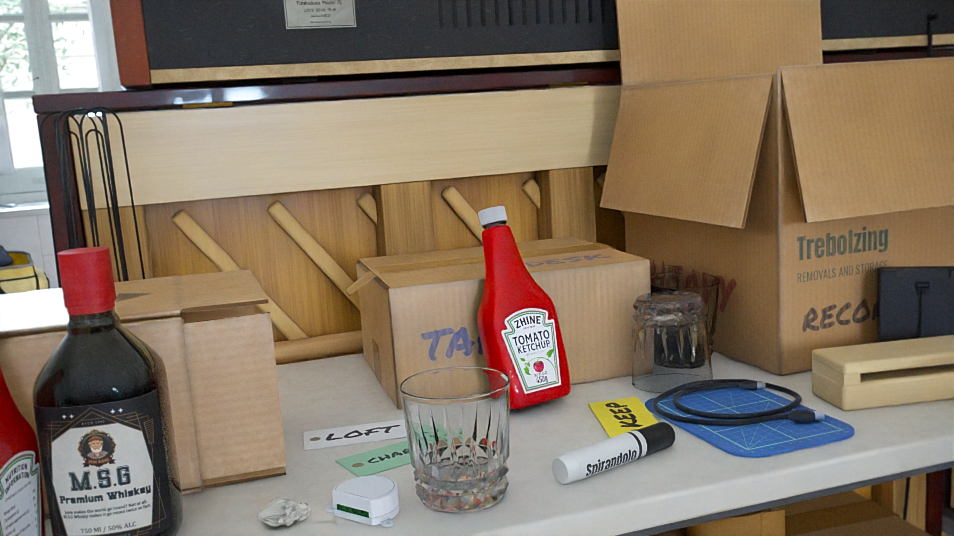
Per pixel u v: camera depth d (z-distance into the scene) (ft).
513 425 2.941
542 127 4.275
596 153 4.382
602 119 4.367
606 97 4.357
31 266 12.792
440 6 3.969
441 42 3.995
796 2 4.372
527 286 3.086
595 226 4.639
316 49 3.830
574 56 4.206
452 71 4.255
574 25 4.181
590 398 3.164
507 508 2.326
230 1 3.696
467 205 4.348
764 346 3.330
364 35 3.885
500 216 3.110
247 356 2.536
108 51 14.988
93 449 2.089
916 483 5.326
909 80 3.259
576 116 4.322
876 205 3.153
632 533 2.447
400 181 4.095
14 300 2.786
